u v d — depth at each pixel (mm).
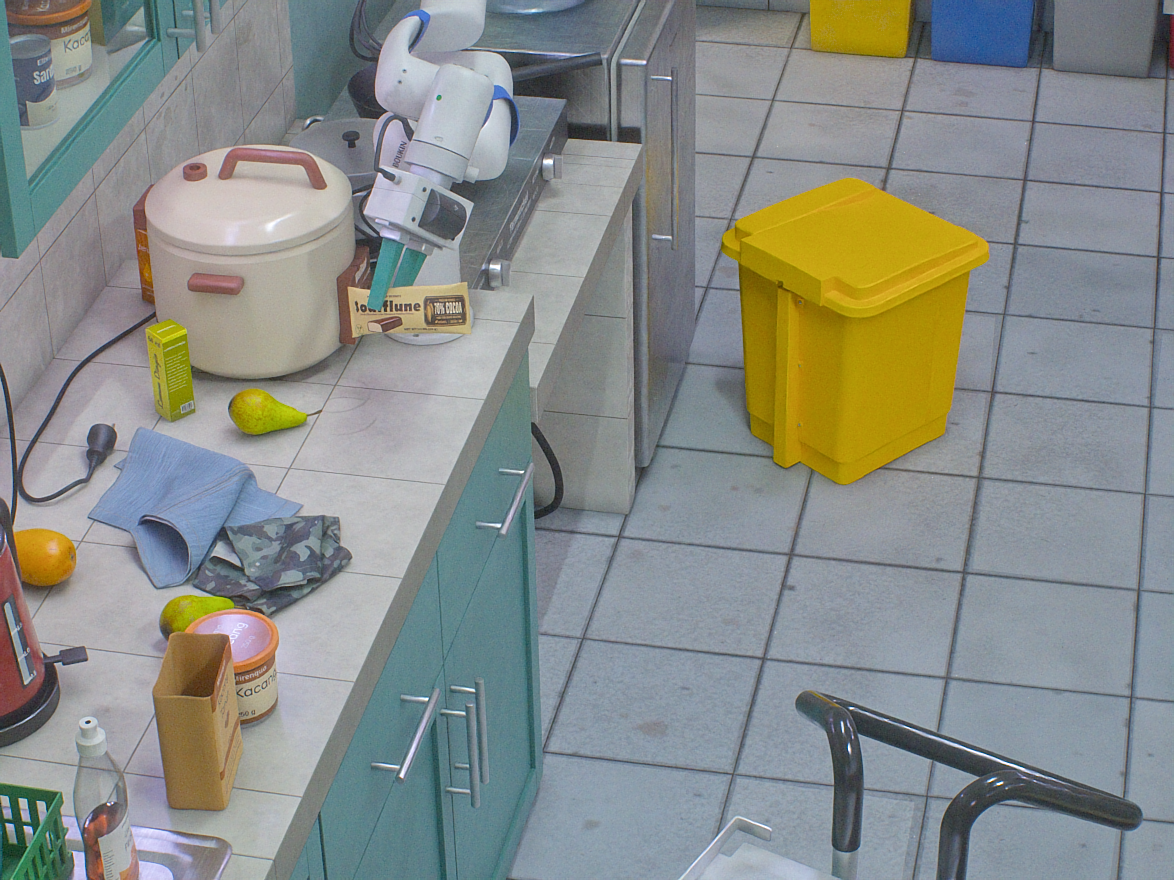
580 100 4381
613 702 4245
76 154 2682
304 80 4513
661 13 4483
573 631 4407
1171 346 5155
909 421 4795
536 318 3886
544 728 4192
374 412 3391
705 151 5902
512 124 3493
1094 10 6131
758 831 2591
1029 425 4920
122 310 3626
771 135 5966
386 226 3198
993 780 2450
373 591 3061
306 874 2800
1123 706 4206
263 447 3325
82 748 2520
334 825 2893
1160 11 6349
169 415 3374
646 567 4559
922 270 4587
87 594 3063
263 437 3345
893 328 4624
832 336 4599
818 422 4725
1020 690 4248
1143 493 4722
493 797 3746
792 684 4276
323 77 4620
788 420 4751
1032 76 6219
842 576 4525
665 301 4741
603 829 3984
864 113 6056
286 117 4417
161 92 3821
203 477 3197
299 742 2829
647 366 4635
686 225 4894
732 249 4685
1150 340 5175
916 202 5680
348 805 2943
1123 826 2522
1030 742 4136
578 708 4233
